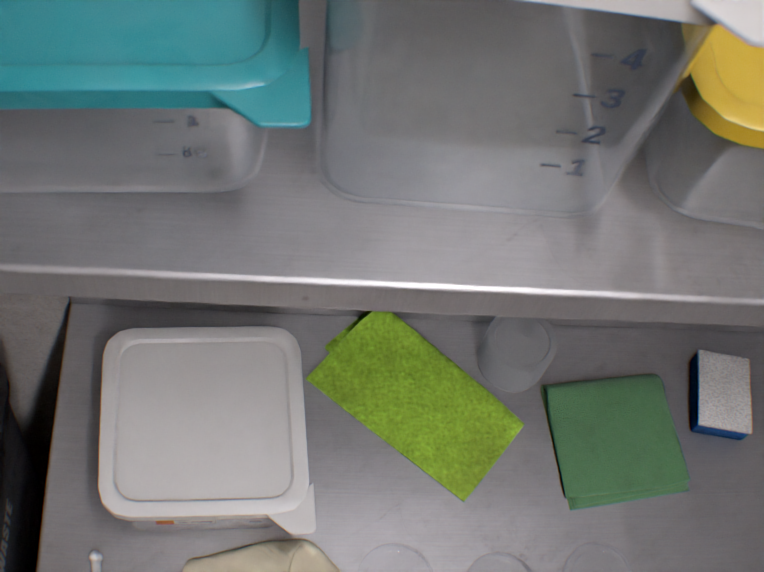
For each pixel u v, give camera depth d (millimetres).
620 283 526
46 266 488
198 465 892
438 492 1014
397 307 526
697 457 1071
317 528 978
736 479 1061
